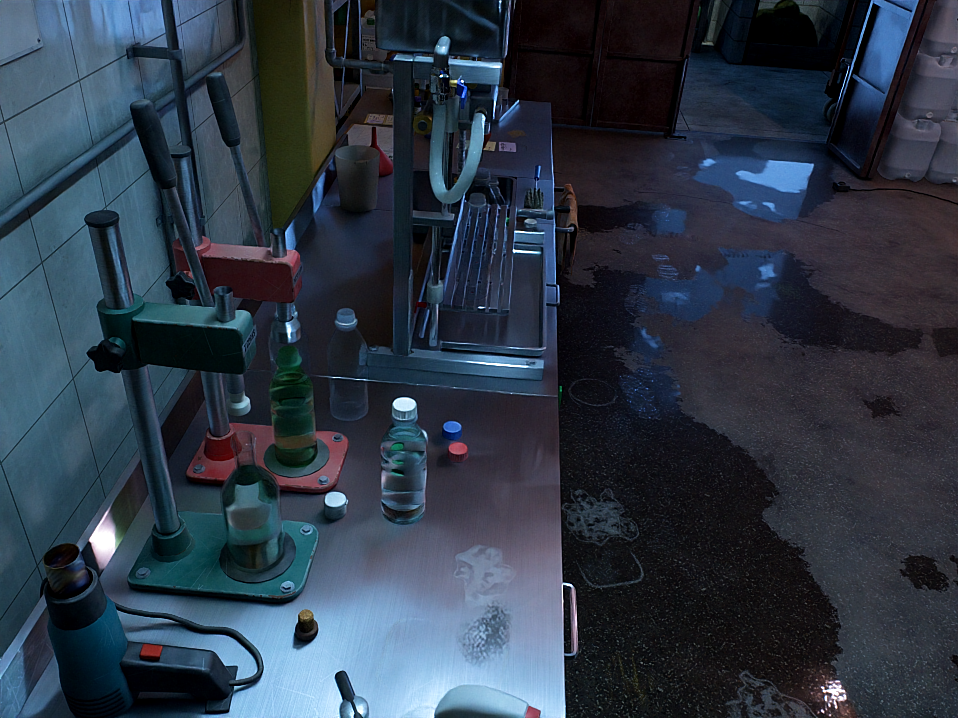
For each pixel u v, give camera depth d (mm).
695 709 1956
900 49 4702
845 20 7288
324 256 1904
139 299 917
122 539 1144
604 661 2054
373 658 1008
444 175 1363
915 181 5142
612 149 5339
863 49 5201
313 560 1133
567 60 5438
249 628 1033
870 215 4650
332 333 1626
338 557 1140
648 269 3907
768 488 2639
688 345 3348
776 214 4578
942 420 3013
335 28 5366
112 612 875
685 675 2034
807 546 2432
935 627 2207
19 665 911
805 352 3357
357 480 1274
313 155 2133
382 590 1097
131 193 1390
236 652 1003
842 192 4931
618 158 5199
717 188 4861
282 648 1012
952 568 2393
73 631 842
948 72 4743
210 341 903
